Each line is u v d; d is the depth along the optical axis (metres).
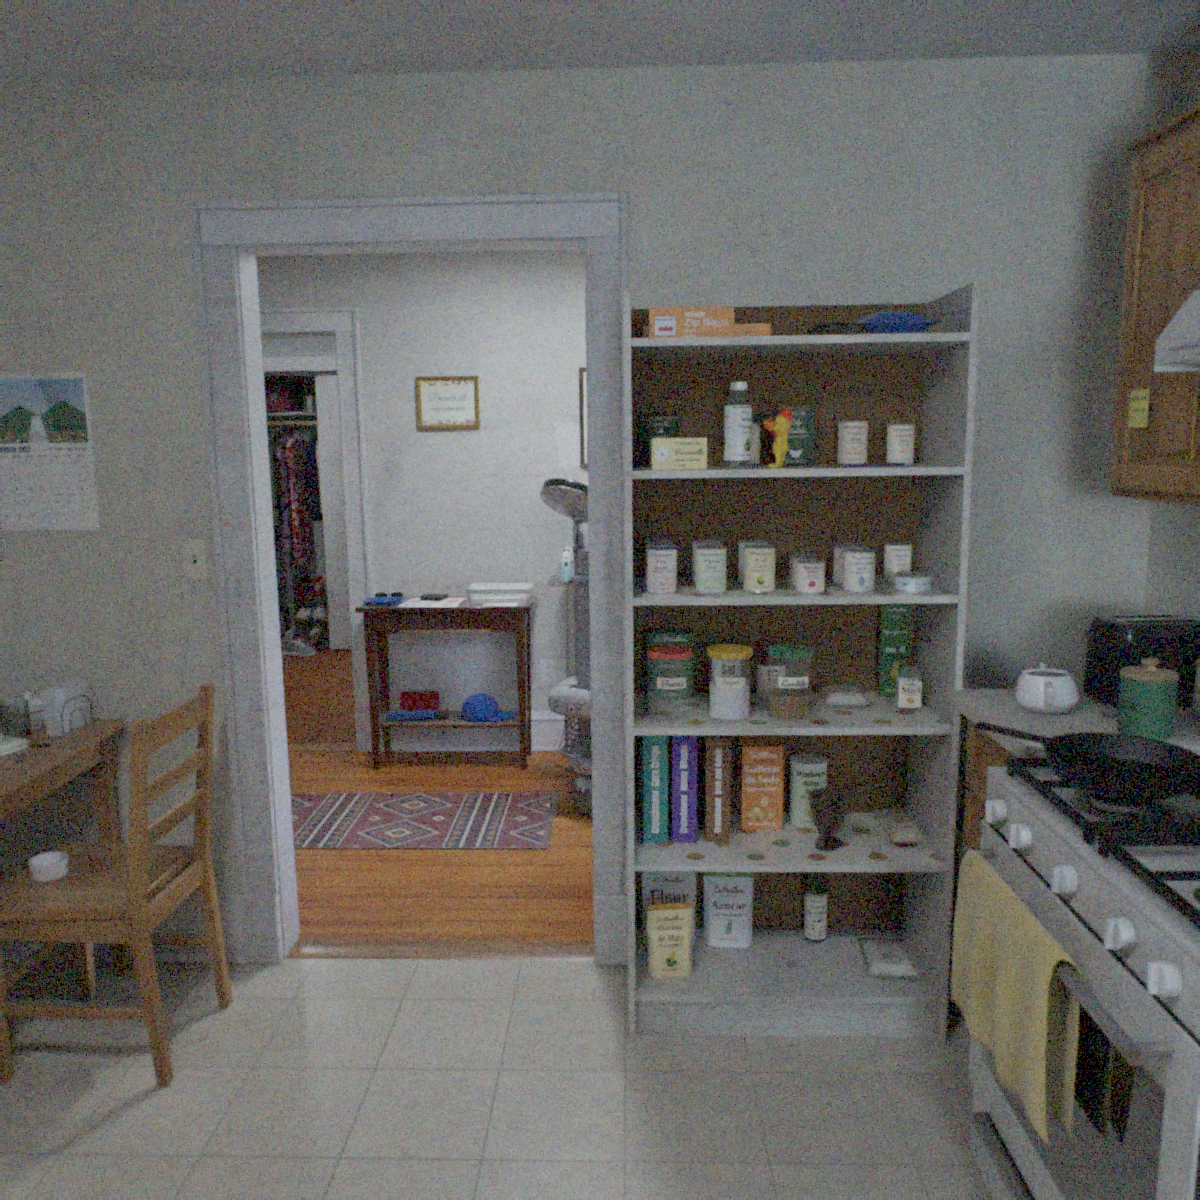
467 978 2.821
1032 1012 1.511
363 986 2.786
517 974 2.838
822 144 2.533
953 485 2.349
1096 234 2.544
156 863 2.547
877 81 2.505
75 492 2.737
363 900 3.313
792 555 2.529
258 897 2.883
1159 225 2.024
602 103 2.535
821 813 2.499
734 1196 1.994
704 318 2.306
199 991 2.772
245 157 2.587
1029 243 2.553
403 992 2.753
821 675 2.715
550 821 3.965
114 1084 2.372
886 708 2.542
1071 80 2.489
